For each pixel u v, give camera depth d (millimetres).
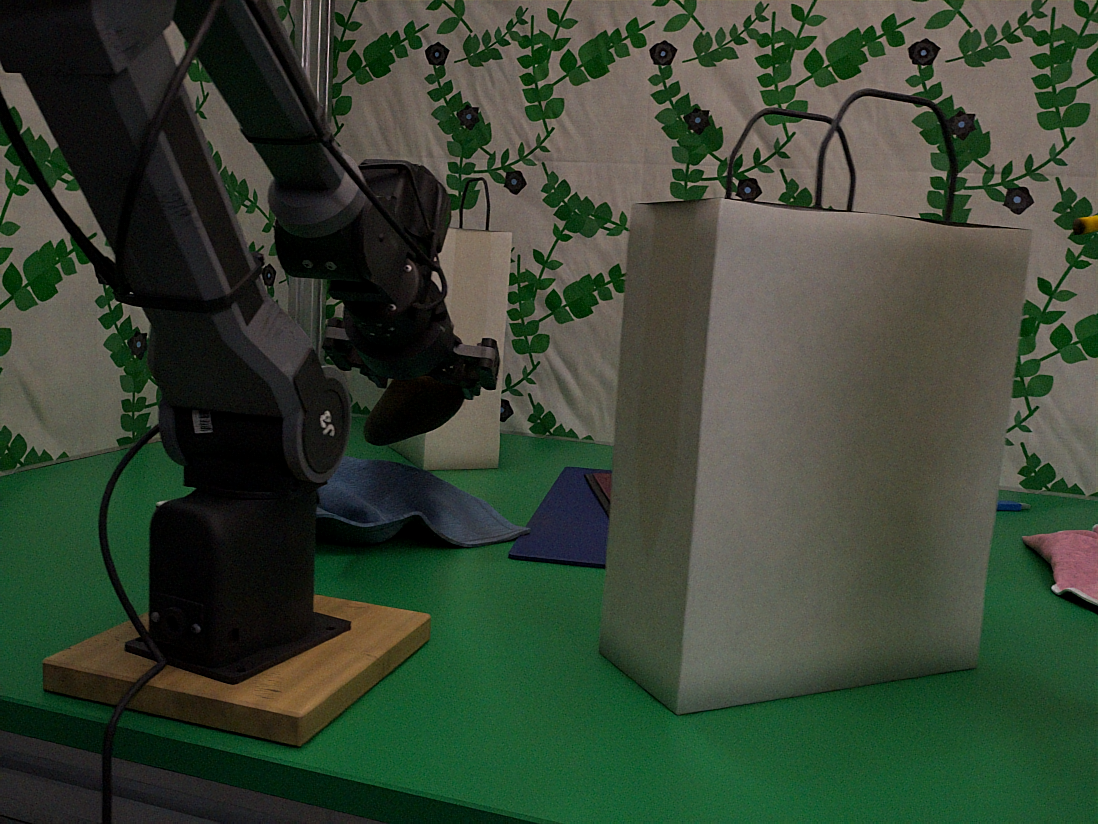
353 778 439
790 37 1203
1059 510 1094
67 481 945
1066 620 716
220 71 481
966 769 481
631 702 533
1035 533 978
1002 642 662
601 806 427
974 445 581
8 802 1905
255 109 502
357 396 1435
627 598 569
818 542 544
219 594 487
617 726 504
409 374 732
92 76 368
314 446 511
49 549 734
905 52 1167
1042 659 635
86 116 382
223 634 492
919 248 540
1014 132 1143
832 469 539
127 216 376
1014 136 1143
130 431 1119
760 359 508
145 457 1074
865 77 1183
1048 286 1151
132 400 1117
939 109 534
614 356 1315
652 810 426
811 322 517
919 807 443
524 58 1303
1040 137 1136
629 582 567
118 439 1102
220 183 435
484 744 476
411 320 663
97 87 371
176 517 492
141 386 1129
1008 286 573
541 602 685
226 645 494
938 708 550
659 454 539
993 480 594
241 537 495
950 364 565
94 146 393
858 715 534
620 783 447
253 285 469
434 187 679
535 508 953
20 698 494
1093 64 1111
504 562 772
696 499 503
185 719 477
